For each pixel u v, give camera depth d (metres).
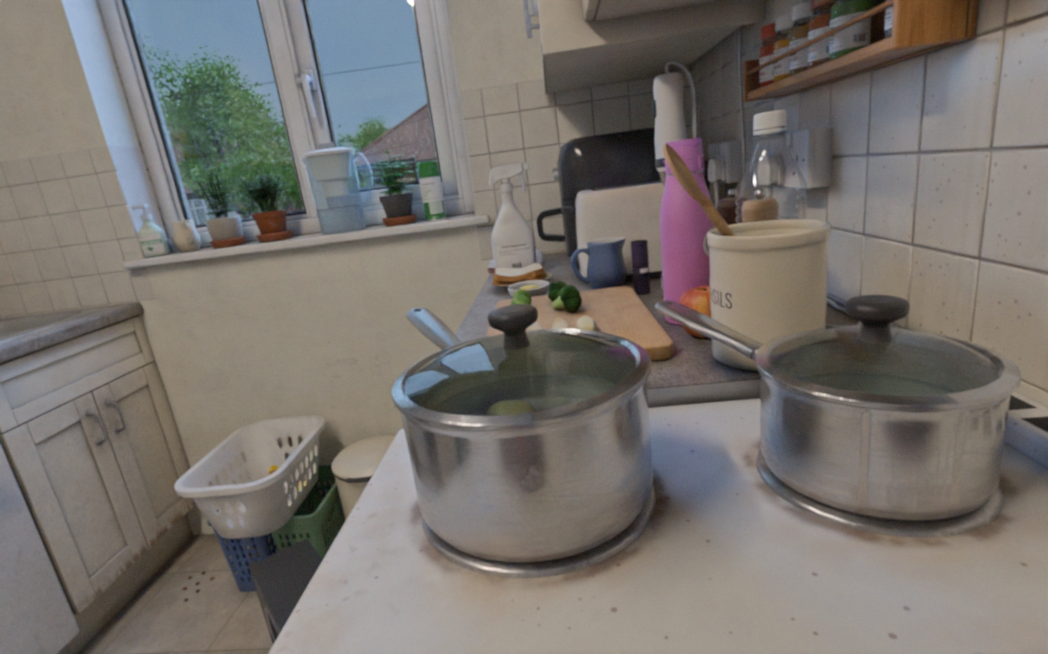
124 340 1.749
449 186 1.780
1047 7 0.434
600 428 0.352
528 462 0.344
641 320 0.782
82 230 1.753
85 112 1.646
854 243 0.754
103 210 1.729
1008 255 0.497
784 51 0.797
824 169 0.795
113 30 1.706
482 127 1.572
